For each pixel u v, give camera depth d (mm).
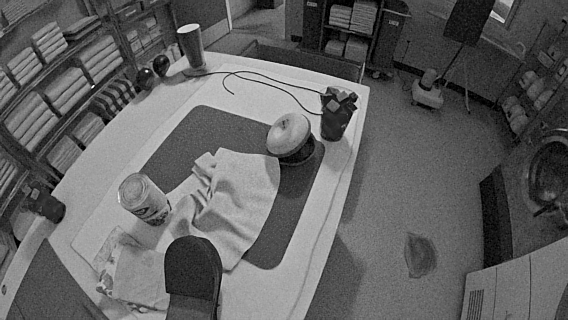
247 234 383
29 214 975
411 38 1998
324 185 453
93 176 472
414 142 1658
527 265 517
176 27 1946
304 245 379
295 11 2377
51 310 248
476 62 1748
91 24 1086
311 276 346
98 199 432
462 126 1778
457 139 1673
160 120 587
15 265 288
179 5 1975
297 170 475
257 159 484
